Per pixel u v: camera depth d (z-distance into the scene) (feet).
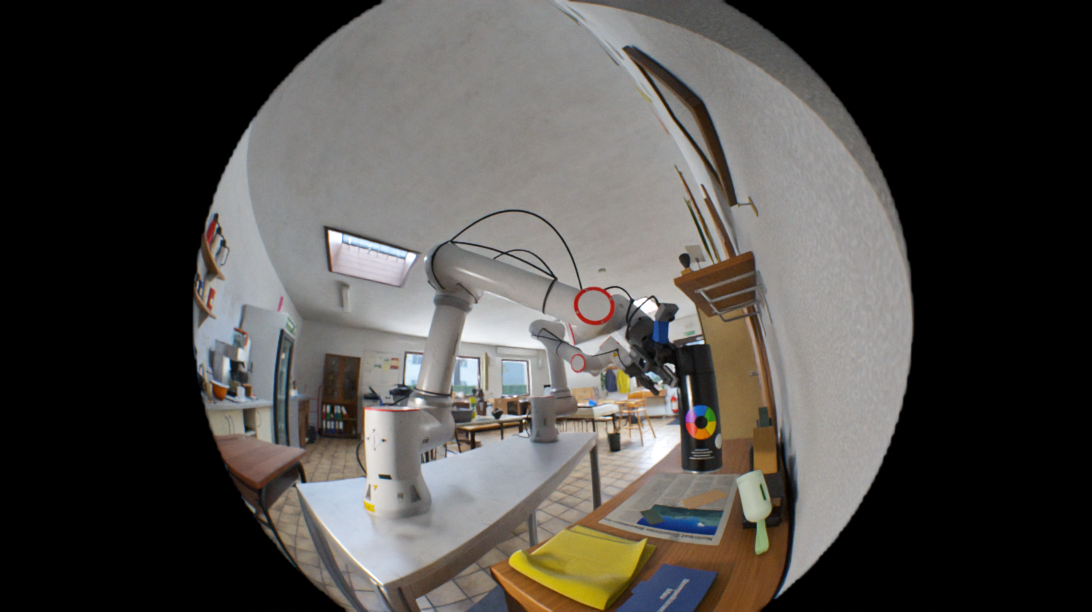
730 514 0.906
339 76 1.793
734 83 0.273
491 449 2.879
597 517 1.248
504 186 5.464
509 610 0.645
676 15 0.241
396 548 0.682
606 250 8.653
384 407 1.371
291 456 1.916
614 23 0.700
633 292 12.882
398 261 10.135
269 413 4.114
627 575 0.644
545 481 1.753
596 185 5.616
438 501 1.297
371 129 3.250
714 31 0.182
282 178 3.192
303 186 3.798
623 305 1.768
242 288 3.902
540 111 3.663
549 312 1.521
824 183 0.188
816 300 0.404
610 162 4.917
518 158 4.706
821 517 0.223
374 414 1.184
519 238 7.625
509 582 0.668
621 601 0.501
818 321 0.418
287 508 2.468
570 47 2.451
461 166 4.713
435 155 4.300
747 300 2.163
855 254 0.170
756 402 6.651
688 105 0.642
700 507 1.098
